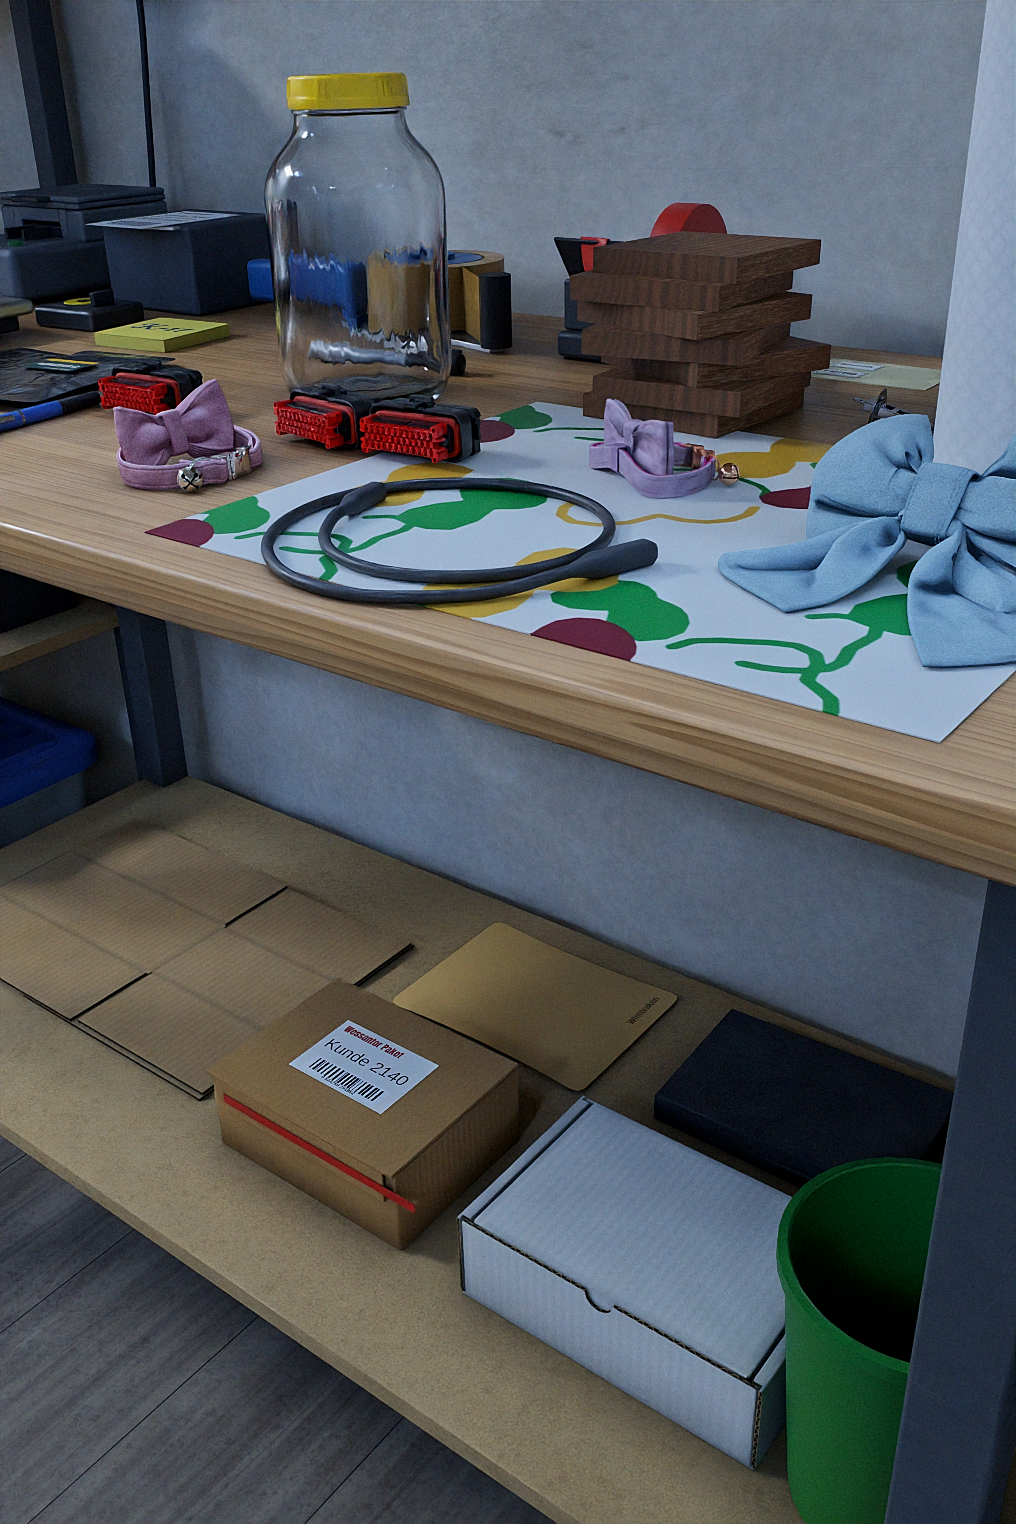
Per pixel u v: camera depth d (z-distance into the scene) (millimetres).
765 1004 1367
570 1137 1033
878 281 1025
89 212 1308
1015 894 451
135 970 1353
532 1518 1162
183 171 1422
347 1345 963
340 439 786
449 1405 918
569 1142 1028
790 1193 1080
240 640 603
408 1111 1057
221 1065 1111
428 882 1496
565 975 1328
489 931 1403
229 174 1384
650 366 815
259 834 1598
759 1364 855
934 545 581
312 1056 1117
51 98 1444
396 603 567
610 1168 1003
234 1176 1111
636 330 796
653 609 556
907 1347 880
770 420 832
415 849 1610
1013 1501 848
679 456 740
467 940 1397
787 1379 812
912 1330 874
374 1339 967
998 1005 471
